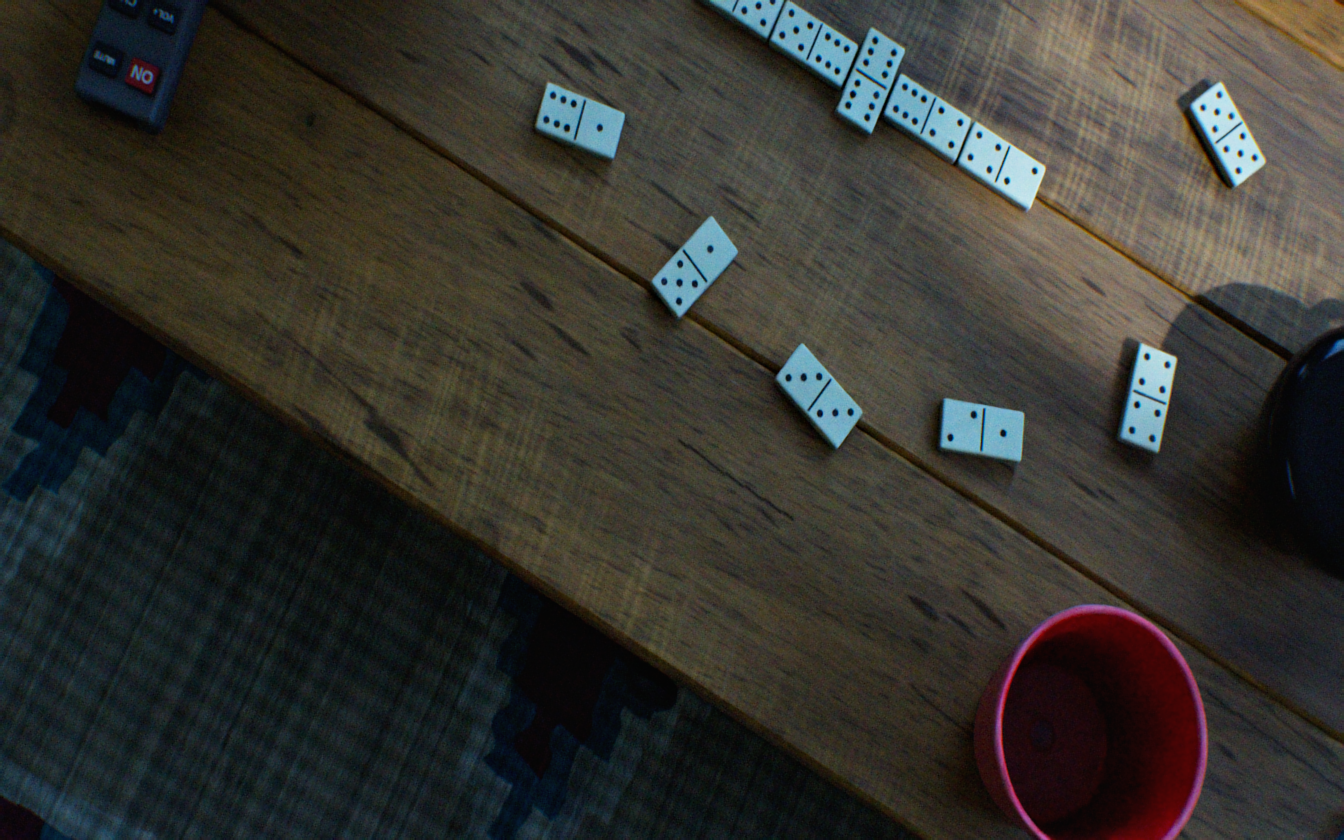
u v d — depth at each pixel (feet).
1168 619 2.891
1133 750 2.738
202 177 2.870
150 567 4.218
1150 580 2.899
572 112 2.913
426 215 2.891
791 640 2.832
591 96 2.949
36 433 4.246
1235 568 2.914
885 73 2.969
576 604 2.815
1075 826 2.750
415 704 4.221
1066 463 2.918
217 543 4.241
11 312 4.286
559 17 2.966
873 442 2.896
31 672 4.156
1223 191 3.016
